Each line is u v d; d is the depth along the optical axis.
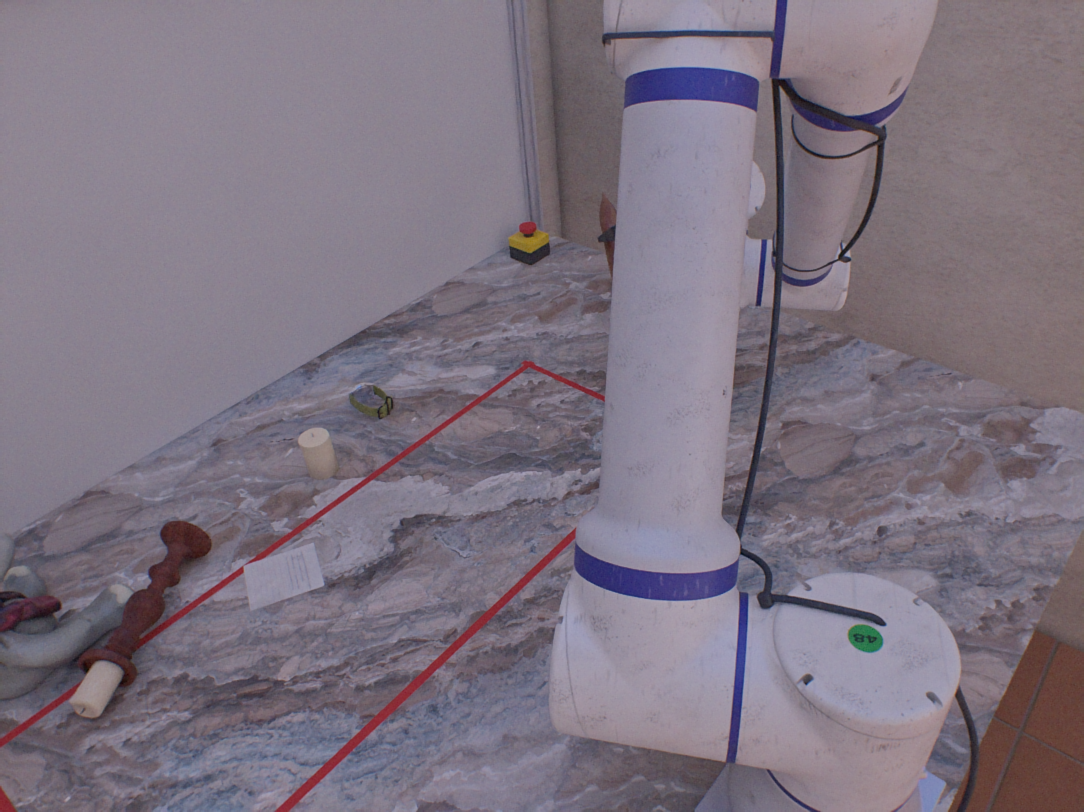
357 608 1.162
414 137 1.651
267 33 1.342
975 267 1.662
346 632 1.131
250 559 1.248
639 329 0.718
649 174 0.697
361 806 0.940
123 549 1.282
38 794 0.977
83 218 1.231
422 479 1.362
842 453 1.345
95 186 1.228
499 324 1.718
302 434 1.358
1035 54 1.408
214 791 0.966
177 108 1.277
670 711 0.735
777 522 1.237
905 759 0.706
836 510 1.248
